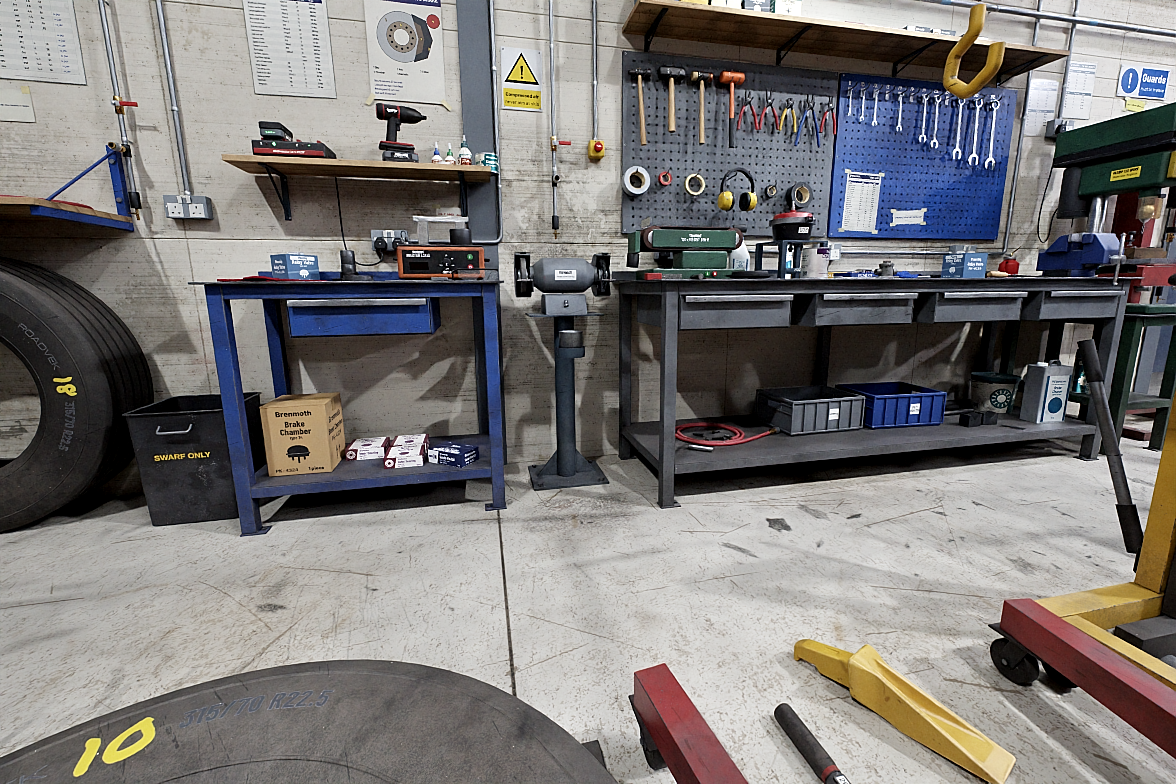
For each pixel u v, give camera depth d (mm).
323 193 2112
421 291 1780
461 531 1815
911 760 928
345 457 2082
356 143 2107
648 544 1713
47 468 1788
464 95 2156
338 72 2047
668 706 828
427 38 2092
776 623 1307
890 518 1889
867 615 1336
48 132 1873
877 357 2898
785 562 1595
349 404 2290
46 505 1818
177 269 2045
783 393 2592
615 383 2563
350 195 2137
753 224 2550
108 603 1412
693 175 2402
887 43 2376
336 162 1891
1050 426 2453
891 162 2664
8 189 1876
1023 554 1631
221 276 2084
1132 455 2559
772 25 2203
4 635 1284
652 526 1841
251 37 1956
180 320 2079
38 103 1851
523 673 1144
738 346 2683
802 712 1034
